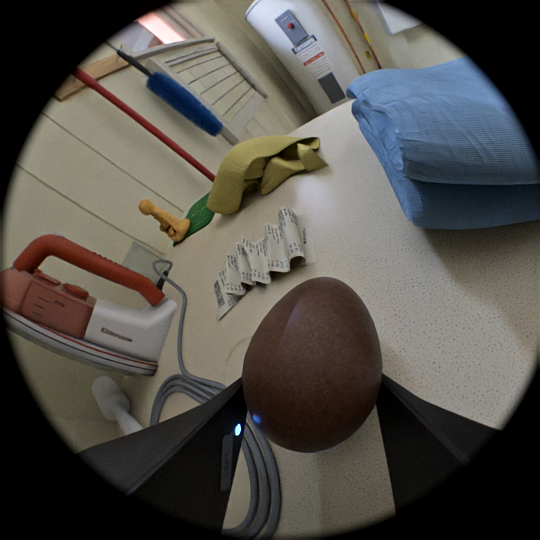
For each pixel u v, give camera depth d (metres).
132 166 0.416
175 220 0.367
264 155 0.213
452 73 0.076
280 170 0.217
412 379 0.069
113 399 0.212
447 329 0.069
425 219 0.076
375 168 0.143
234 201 0.248
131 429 0.164
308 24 0.758
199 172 0.604
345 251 0.128
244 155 0.212
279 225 0.181
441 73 0.080
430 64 1.034
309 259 0.144
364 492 0.051
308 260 0.145
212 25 0.771
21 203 0.195
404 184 0.085
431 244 0.091
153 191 0.466
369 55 1.167
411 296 0.088
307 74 1.099
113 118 0.363
